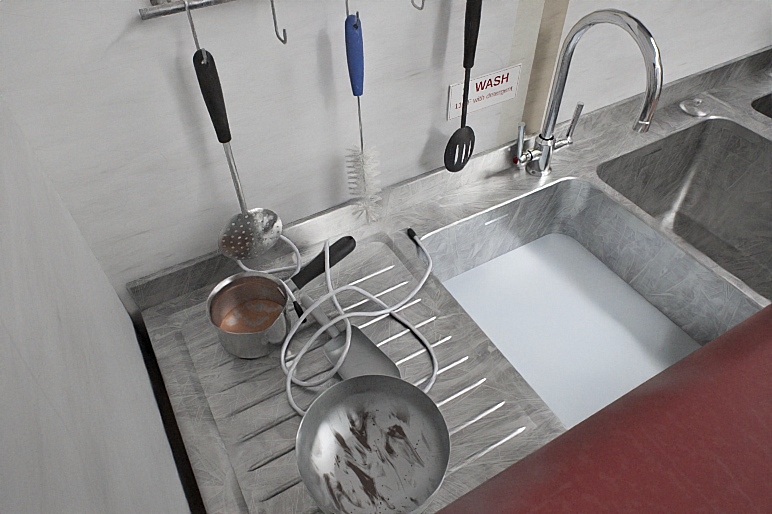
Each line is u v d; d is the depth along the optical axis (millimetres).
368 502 677
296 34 739
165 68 680
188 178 796
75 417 385
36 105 634
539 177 1125
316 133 860
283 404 778
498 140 1097
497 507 55
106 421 466
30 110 634
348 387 729
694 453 58
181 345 846
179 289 902
